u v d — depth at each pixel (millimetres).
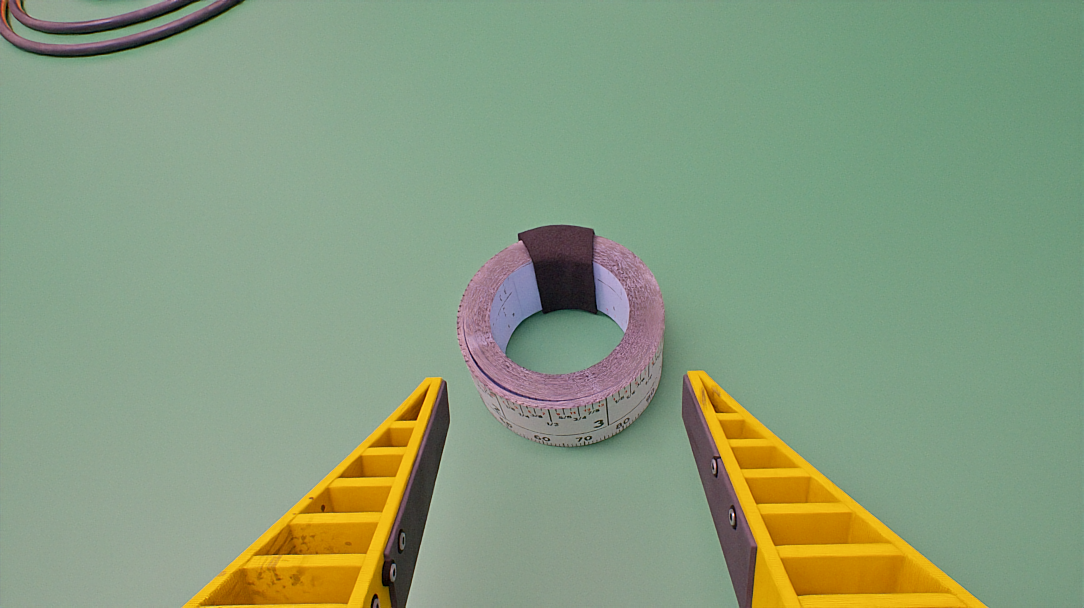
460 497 210
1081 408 206
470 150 303
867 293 238
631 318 207
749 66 316
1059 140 269
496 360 204
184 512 217
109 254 288
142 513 218
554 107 314
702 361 229
